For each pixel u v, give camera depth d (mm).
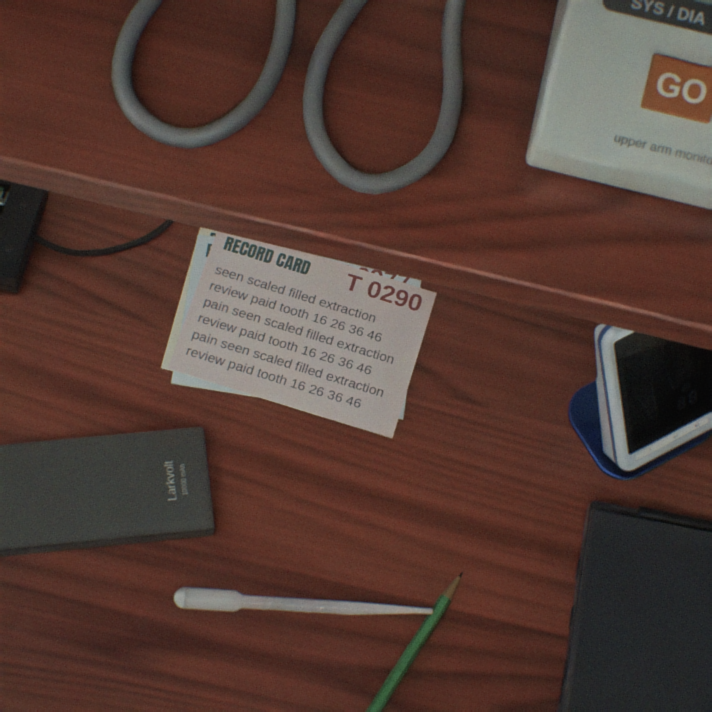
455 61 791
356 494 1204
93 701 1140
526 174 783
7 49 781
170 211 773
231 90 784
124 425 1206
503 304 1262
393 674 1157
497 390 1239
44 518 1162
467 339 1250
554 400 1240
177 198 764
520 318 1260
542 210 778
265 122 780
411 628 1175
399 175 768
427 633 1169
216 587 1173
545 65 794
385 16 805
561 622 1186
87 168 765
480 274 765
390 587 1183
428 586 1186
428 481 1211
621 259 773
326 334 1237
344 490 1204
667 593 1172
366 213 769
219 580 1174
